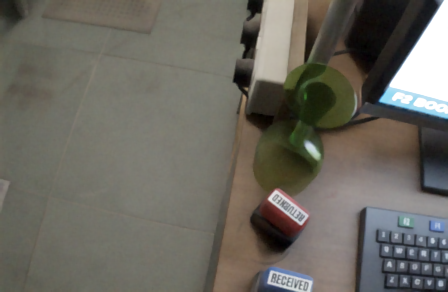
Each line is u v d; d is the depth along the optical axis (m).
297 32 0.576
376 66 0.509
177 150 1.455
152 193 1.383
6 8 1.679
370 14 0.605
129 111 1.504
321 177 0.592
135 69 1.581
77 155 1.417
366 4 0.592
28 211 1.318
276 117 0.597
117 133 1.464
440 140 0.619
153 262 1.288
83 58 1.587
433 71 0.454
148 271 1.274
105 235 1.310
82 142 1.439
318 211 0.570
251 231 0.552
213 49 1.647
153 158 1.436
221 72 1.604
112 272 1.263
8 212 1.309
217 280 0.521
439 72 0.453
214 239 1.218
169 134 1.478
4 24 1.639
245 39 0.626
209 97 1.553
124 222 1.334
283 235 0.518
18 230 1.288
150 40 1.645
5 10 1.673
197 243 1.325
